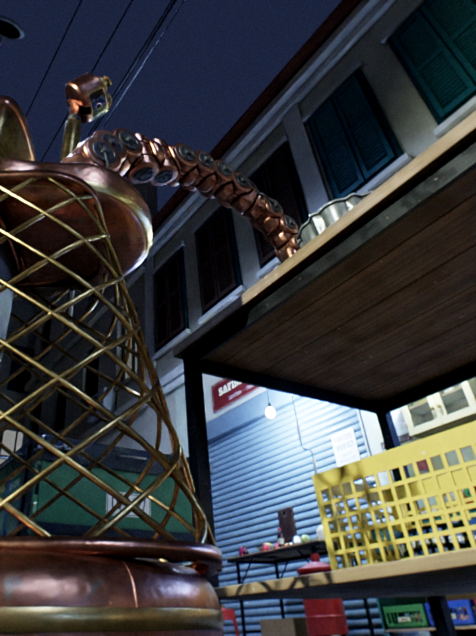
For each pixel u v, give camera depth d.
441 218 0.939
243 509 6.092
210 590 0.612
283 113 7.729
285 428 5.911
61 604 0.459
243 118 8.115
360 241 0.938
